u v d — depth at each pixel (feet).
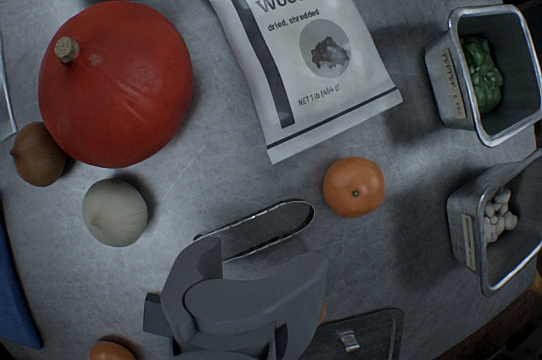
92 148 0.720
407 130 1.252
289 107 1.020
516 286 1.375
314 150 1.175
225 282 0.586
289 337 0.571
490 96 1.228
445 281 1.261
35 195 0.960
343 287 1.165
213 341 0.453
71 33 0.667
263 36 0.995
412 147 1.252
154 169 1.067
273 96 1.026
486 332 4.785
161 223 1.058
